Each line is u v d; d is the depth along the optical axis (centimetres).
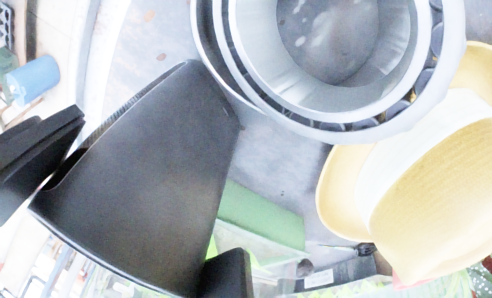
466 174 6.8
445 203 7.6
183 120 9.4
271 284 56.5
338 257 33.8
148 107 7.7
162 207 6.7
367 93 7.5
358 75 11.7
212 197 9.8
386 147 13.6
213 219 9.5
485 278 10.3
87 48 13.3
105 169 5.1
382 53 9.8
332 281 34.6
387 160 13.3
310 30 10.9
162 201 6.8
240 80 9.6
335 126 8.1
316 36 11.1
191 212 8.1
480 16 5.9
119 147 5.9
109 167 5.3
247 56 8.7
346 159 16.7
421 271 8.3
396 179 12.0
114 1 10.9
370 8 9.0
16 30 60.4
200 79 12.0
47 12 69.3
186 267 6.6
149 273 5.1
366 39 10.4
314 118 8.2
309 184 20.1
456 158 7.7
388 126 5.8
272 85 9.0
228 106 14.8
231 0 7.2
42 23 74.0
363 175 16.6
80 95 16.6
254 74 9.1
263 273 45.5
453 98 9.5
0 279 57.7
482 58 7.1
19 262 79.3
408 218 10.1
